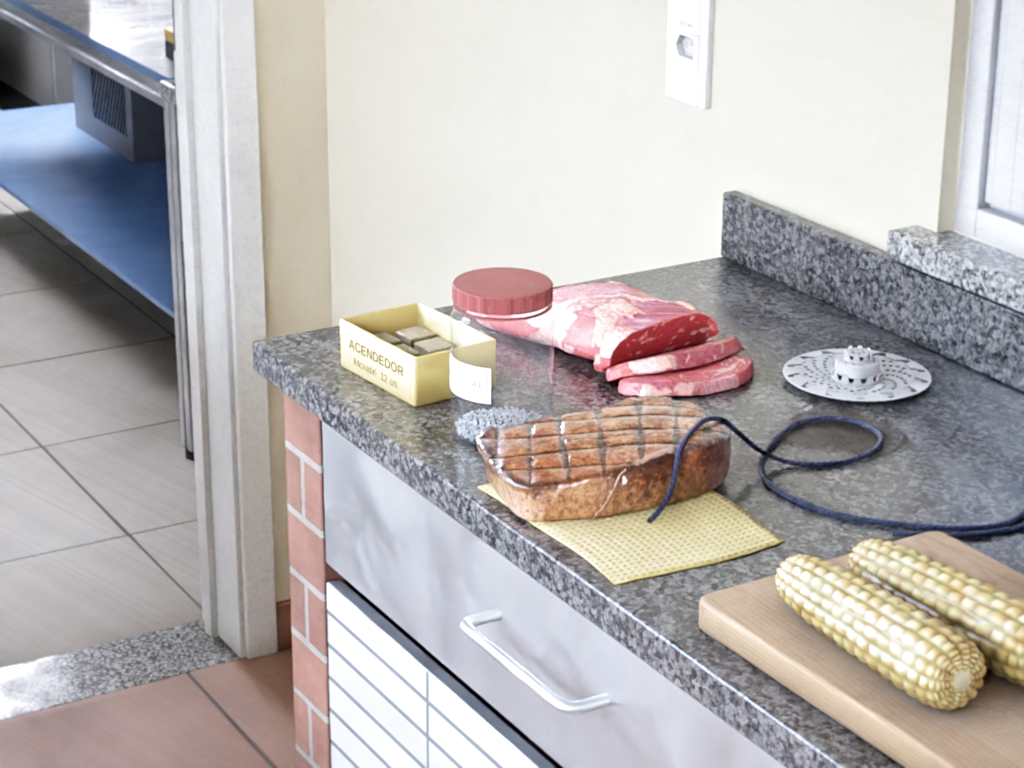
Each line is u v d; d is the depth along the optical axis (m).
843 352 1.972
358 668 2.008
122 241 4.542
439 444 1.781
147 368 4.507
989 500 1.683
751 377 1.932
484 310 1.729
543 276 1.775
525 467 1.649
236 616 3.309
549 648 1.674
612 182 2.474
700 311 2.100
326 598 2.052
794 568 1.437
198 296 3.189
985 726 1.313
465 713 1.825
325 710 2.097
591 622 1.609
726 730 1.473
